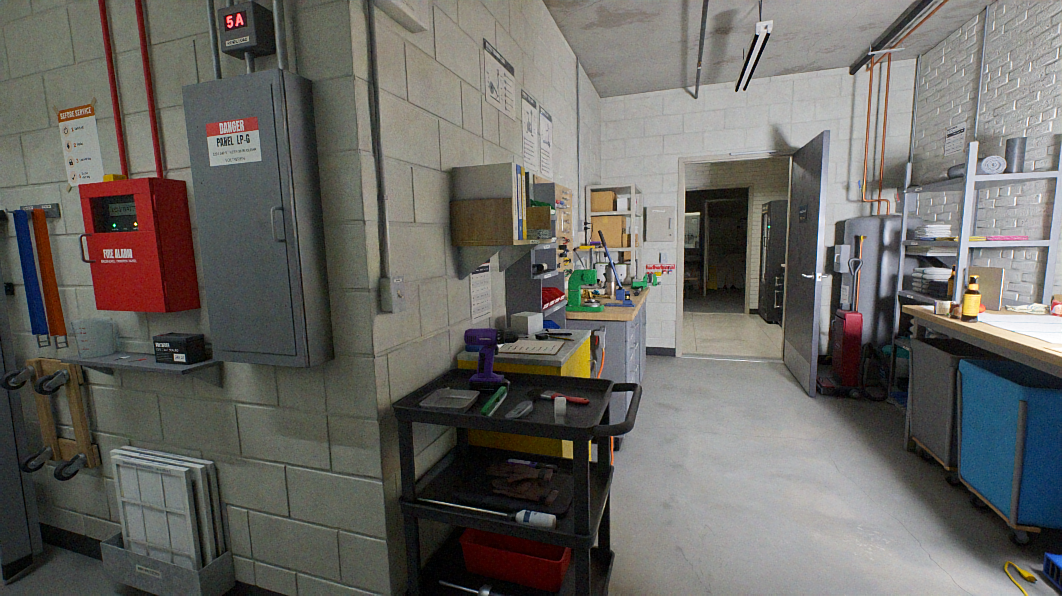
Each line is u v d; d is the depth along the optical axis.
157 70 1.508
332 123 1.315
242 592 1.710
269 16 1.317
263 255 1.310
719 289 11.199
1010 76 2.936
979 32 3.255
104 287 1.564
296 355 1.322
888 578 1.768
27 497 1.916
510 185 1.731
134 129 1.579
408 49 1.519
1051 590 1.689
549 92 3.116
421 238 1.612
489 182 1.759
